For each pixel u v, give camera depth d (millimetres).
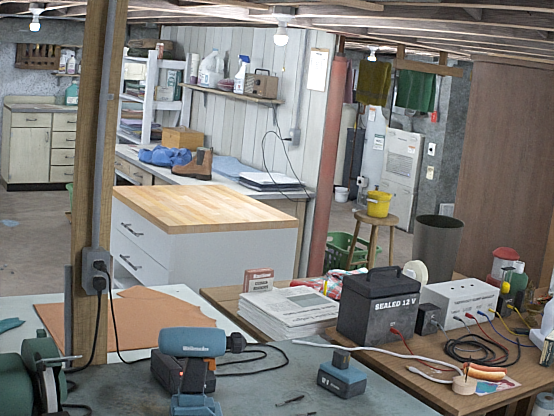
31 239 5435
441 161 6715
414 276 2415
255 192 3984
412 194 7024
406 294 1987
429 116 6831
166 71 6049
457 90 6622
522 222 2800
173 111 5921
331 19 3565
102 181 1556
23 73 7240
